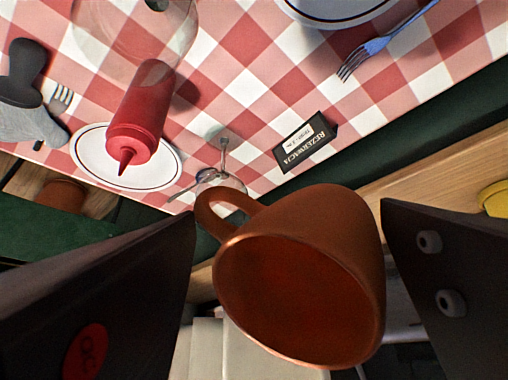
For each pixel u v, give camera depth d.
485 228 0.051
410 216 0.074
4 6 0.304
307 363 0.086
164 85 0.334
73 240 0.821
